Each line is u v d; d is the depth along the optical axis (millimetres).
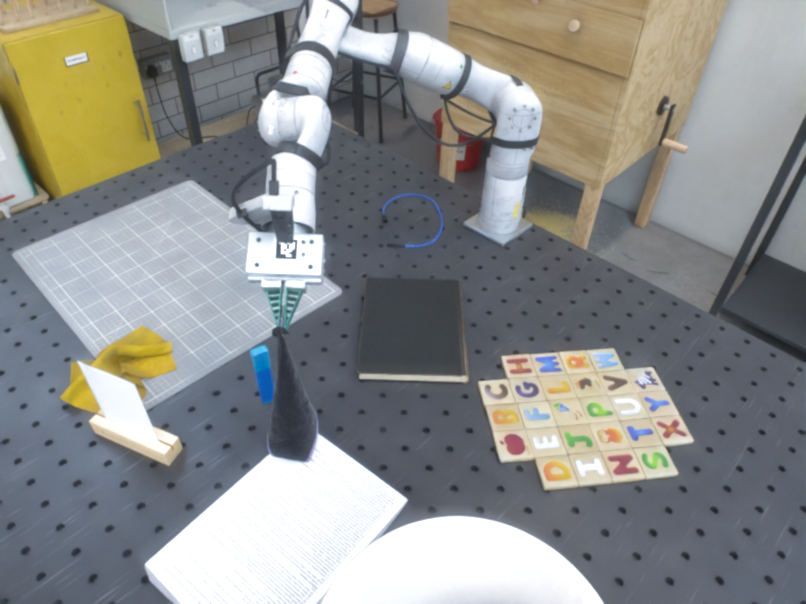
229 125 2972
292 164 845
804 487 938
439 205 1497
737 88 2317
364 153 1678
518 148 1250
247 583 776
